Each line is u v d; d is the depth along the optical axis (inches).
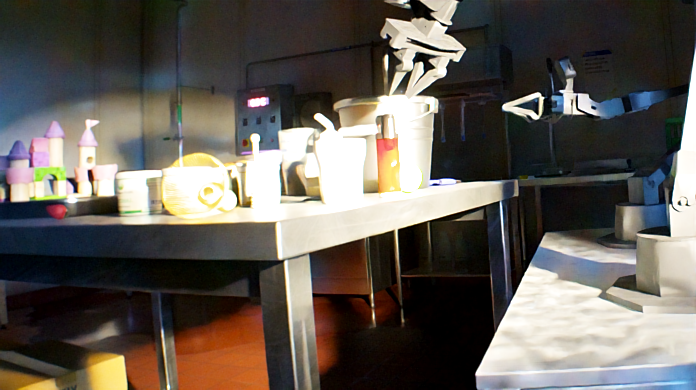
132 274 23.46
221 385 82.62
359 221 24.59
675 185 25.29
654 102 44.06
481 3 151.51
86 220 25.43
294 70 166.74
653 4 139.48
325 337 108.13
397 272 130.94
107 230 21.76
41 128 147.31
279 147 159.13
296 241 20.26
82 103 161.36
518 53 148.18
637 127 139.34
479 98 139.95
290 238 19.94
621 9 141.54
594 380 17.72
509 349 20.25
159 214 27.82
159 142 181.05
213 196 24.36
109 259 23.92
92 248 22.01
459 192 36.37
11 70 139.00
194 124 176.88
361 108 40.01
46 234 22.96
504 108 41.52
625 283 28.22
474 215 48.47
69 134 156.27
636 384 17.75
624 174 114.00
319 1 165.42
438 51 31.25
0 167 39.12
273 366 20.82
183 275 22.59
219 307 136.79
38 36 147.51
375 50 159.50
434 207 32.44
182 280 22.60
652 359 18.14
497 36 149.91
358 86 160.48
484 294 139.04
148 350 100.58
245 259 19.72
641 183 42.70
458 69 136.43
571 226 142.64
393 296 142.42
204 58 176.88
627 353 18.92
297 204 30.42
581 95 42.47
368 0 160.86
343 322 119.03
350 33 161.98
